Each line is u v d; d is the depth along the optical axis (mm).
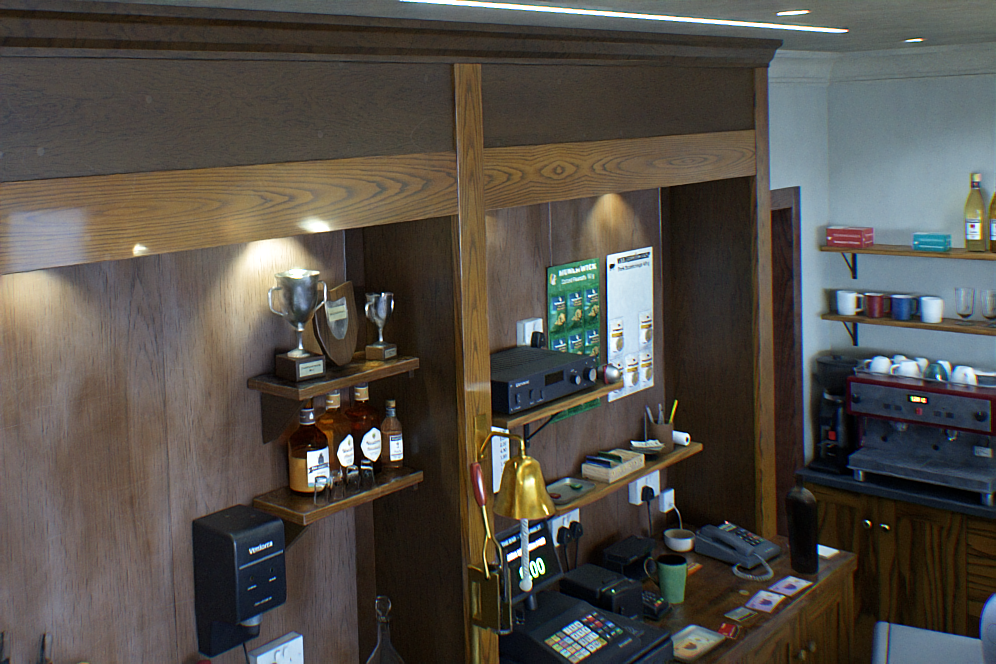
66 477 2290
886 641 3515
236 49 2164
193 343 2514
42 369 2249
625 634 2878
